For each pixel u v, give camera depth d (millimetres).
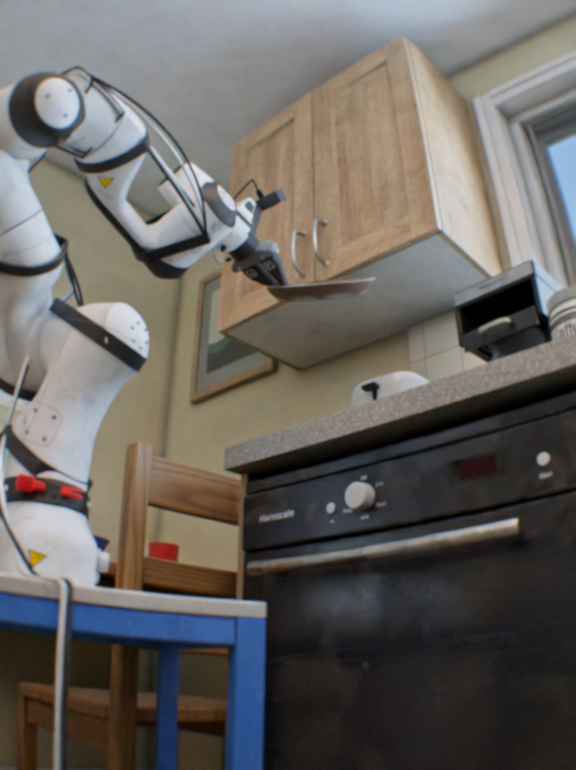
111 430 2288
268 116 2182
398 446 930
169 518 2292
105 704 962
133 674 962
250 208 1229
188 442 2346
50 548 655
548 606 691
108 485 2215
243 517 1106
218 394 2306
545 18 1669
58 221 2341
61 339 809
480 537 726
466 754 691
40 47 1839
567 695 632
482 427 840
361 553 840
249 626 608
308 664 913
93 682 1936
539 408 786
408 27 1782
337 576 931
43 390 788
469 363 1584
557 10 1630
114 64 1939
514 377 793
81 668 1923
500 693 693
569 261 1560
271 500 1070
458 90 1912
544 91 1683
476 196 1631
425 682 771
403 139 1533
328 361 1969
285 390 2065
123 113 856
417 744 743
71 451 783
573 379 775
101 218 2502
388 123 1600
